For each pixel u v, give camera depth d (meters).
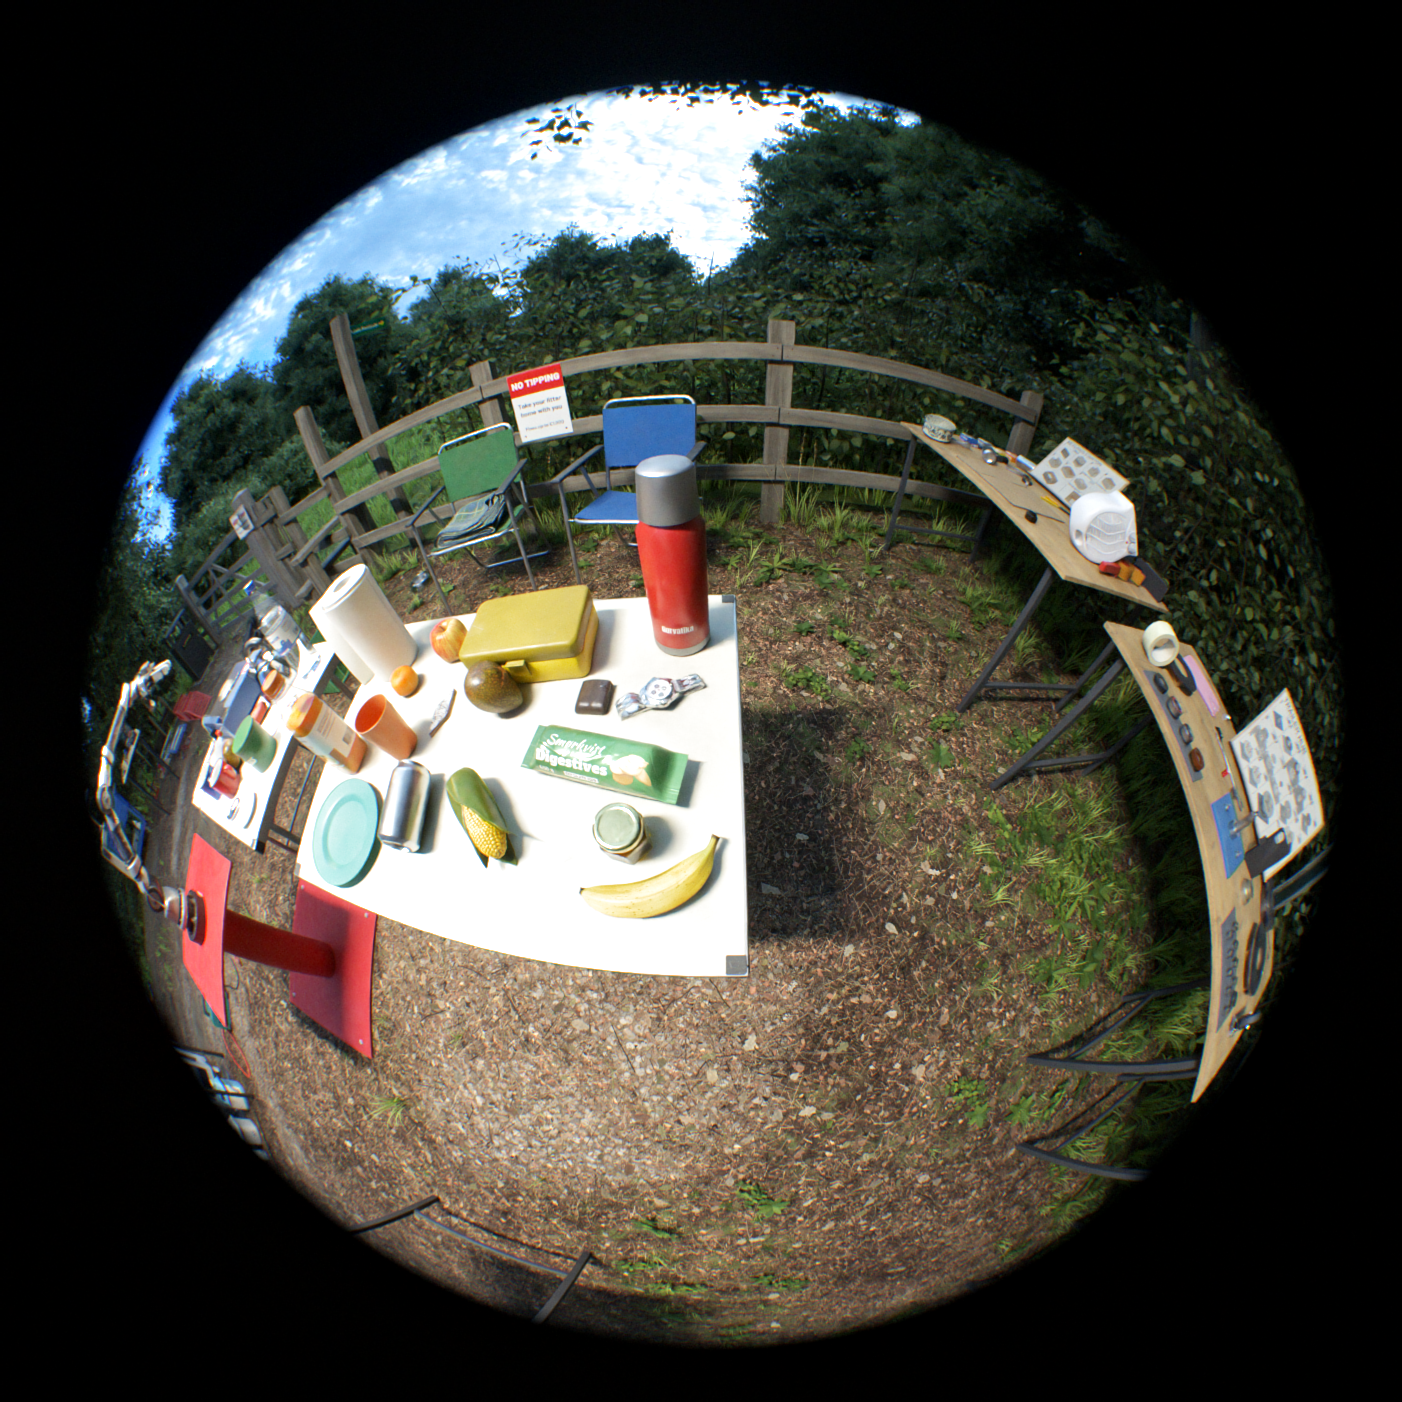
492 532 1.438
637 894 0.378
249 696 0.570
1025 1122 0.441
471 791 0.420
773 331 1.208
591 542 2.040
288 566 1.869
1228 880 0.210
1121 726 1.180
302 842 0.408
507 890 0.407
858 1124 0.613
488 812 0.413
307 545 1.577
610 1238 0.333
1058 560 0.731
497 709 0.519
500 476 1.528
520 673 0.552
